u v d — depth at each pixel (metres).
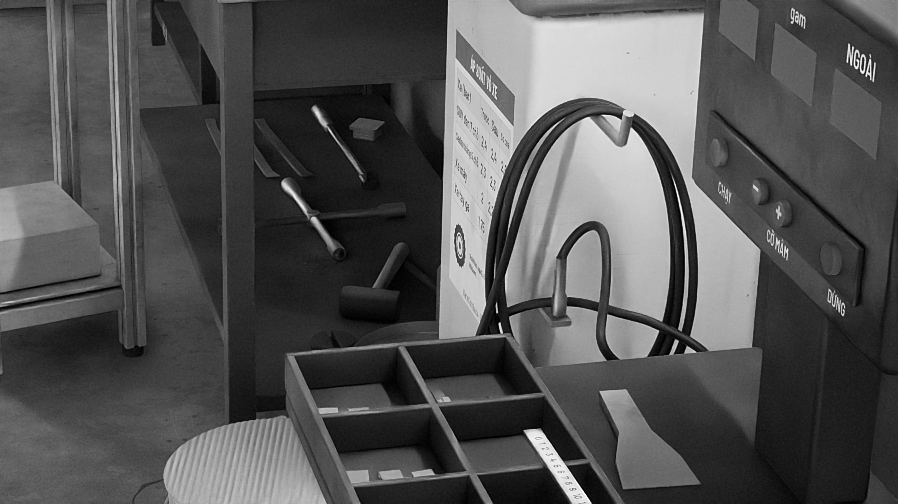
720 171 1.954
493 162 2.657
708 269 2.633
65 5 4.137
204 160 4.489
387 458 1.963
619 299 2.617
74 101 4.215
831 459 1.882
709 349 2.677
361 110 4.793
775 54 1.827
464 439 1.997
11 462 3.719
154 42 5.809
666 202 2.495
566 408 2.062
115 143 3.947
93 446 3.779
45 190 4.179
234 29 3.237
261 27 3.296
